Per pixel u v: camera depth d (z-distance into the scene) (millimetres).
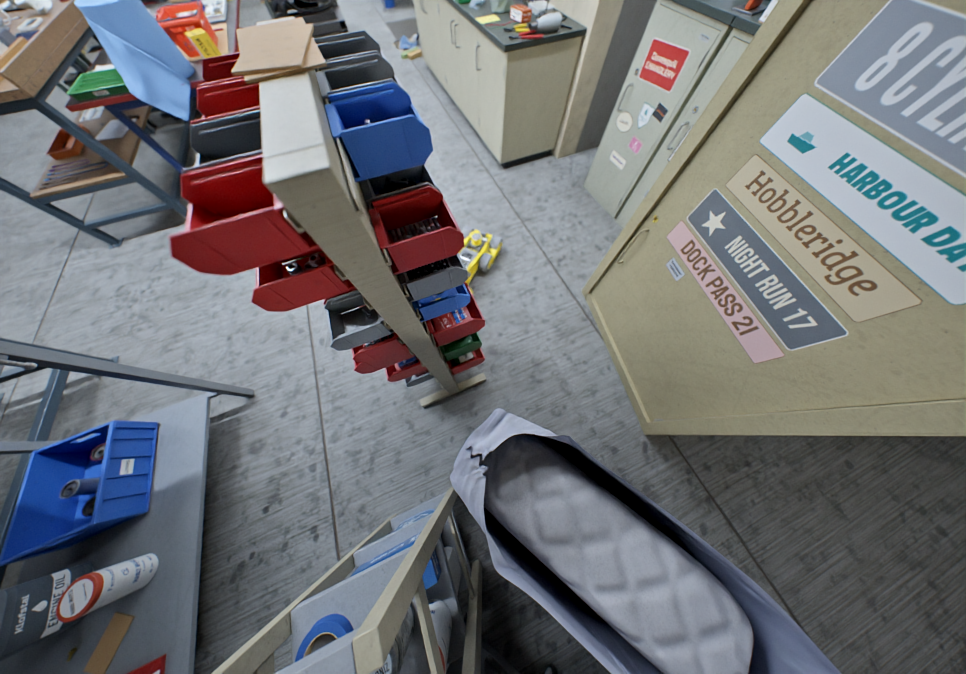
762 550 1102
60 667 864
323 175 230
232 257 266
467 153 2424
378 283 385
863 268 525
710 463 1250
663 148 1466
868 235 511
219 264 267
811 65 546
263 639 469
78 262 1918
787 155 608
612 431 1323
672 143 1411
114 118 2001
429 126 2647
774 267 671
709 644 447
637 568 490
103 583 838
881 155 480
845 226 539
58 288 1813
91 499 984
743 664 438
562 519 527
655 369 1176
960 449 1254
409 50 3400
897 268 485
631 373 1360
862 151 500
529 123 2026
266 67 301
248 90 374
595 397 1401
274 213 245
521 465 577
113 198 2240
